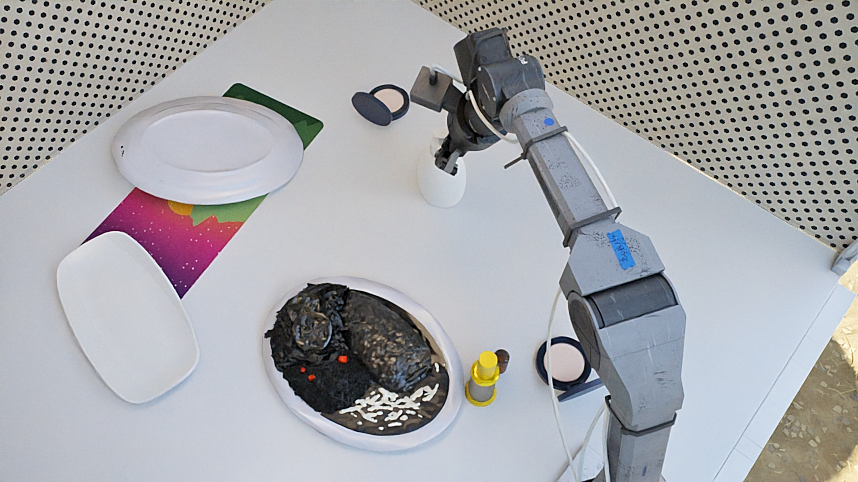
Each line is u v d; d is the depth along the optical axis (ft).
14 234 3.584
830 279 3.374
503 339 3.242
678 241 3.496
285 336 3.140
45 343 3.272
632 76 3.578
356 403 3.033
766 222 3.545
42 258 3.508
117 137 3.685
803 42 2.815
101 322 3.290
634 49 3.445
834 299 3.330
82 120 3.839
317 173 3.751
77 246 3.541
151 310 3.313
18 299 3.392
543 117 2.198
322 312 3.166
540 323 3.280
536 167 2.135
